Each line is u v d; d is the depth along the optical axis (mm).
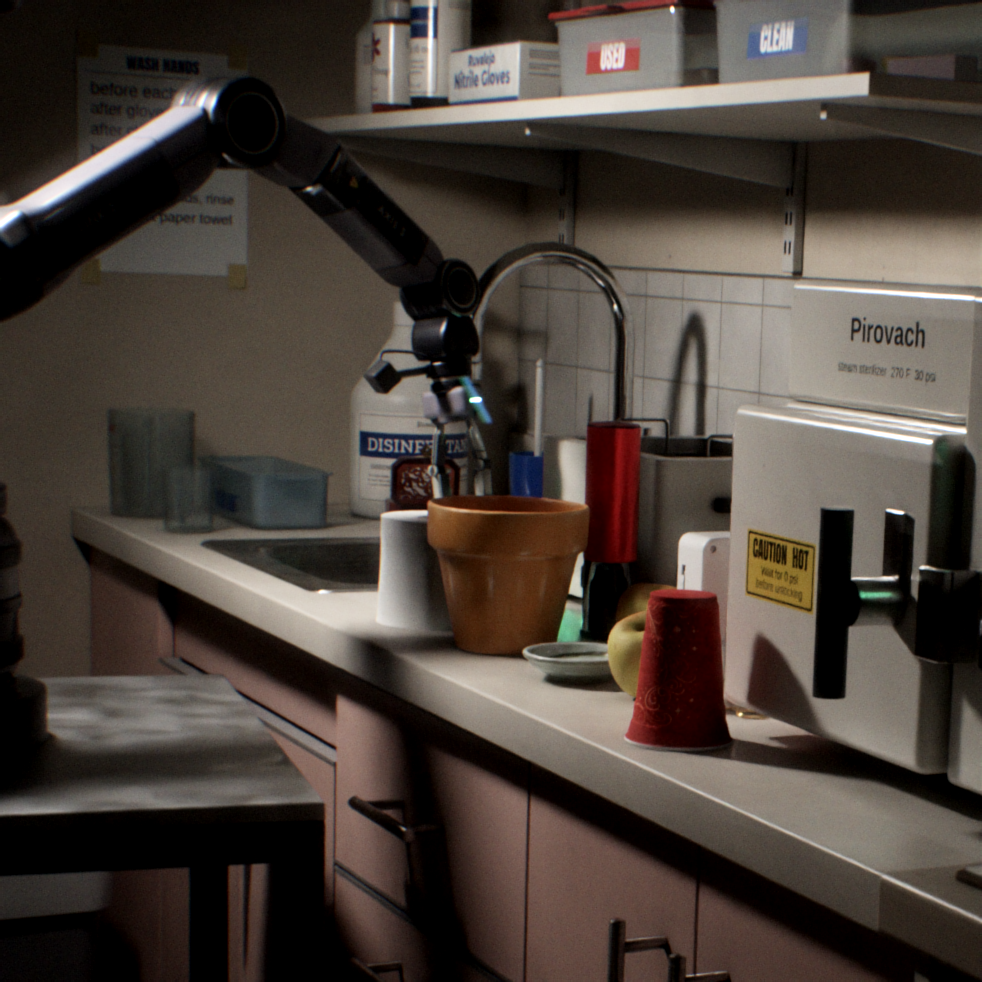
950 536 1560
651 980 1743
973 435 1534
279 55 3119
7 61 2953
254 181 3132
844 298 1719
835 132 2423
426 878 2123
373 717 2219
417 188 3244
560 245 2719
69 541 3093
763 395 2760
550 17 2419
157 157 2102
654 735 1745
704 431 2889
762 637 1756
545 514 2073
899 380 1662
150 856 1860
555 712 1867
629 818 1761
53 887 2809
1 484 2046
